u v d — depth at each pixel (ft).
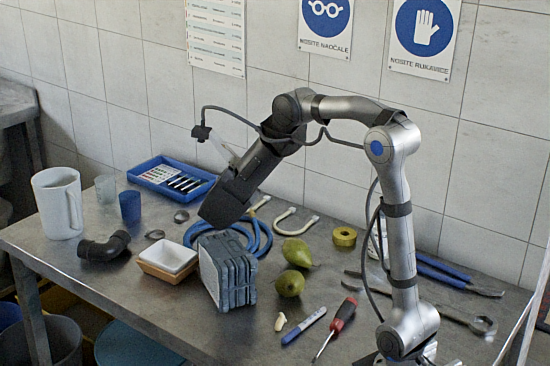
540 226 4.572
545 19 4.039
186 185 6.160
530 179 4.485
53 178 5.391
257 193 4.142
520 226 4.663
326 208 5.706
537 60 4.159
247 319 4.463
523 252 4.726
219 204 4.165
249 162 4.050
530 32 4.120
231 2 5.457
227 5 5.495
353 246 5.292
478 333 4.359
